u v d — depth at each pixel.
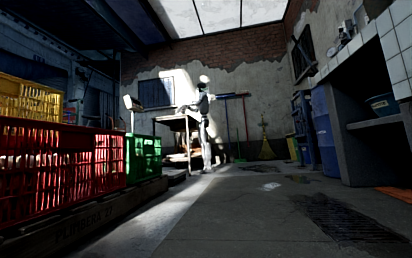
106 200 0.748
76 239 0.594
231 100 3.617
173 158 2.133
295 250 0.473
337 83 1.136
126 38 3.349
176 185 1.544
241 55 3.714
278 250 0.478
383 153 1.034
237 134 3.456
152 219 0.787
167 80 3.948
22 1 2.716
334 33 1.946
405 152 1.015
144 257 0.502
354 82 1.118
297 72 3.063
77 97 4.946
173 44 4.057
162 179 1.276
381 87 1.086
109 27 3.195
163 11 3.224
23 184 0.530
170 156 2.181
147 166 1.160
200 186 1.424
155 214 0.849
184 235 0.605
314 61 2.381
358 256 0.430
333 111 1.140
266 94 3.504
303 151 2.406
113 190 0.811
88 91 5.604
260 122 3.447
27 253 0.460
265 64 3.595
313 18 2.379
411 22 0.557
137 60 4.174
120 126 4.006
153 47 4.145
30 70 3.659
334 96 1.128
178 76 3.919
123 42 3.734
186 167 3.056
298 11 2.831
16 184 0.510
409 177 0.994
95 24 3.170
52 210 0.550
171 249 0.524
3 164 0.497
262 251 0.479
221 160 3.479
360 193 0.918
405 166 1.005
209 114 3.661
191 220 0.730
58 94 1.042
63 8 2.820
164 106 3.799
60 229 0.547
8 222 0.446
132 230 0.688
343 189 1.015
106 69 5.008
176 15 3.304
